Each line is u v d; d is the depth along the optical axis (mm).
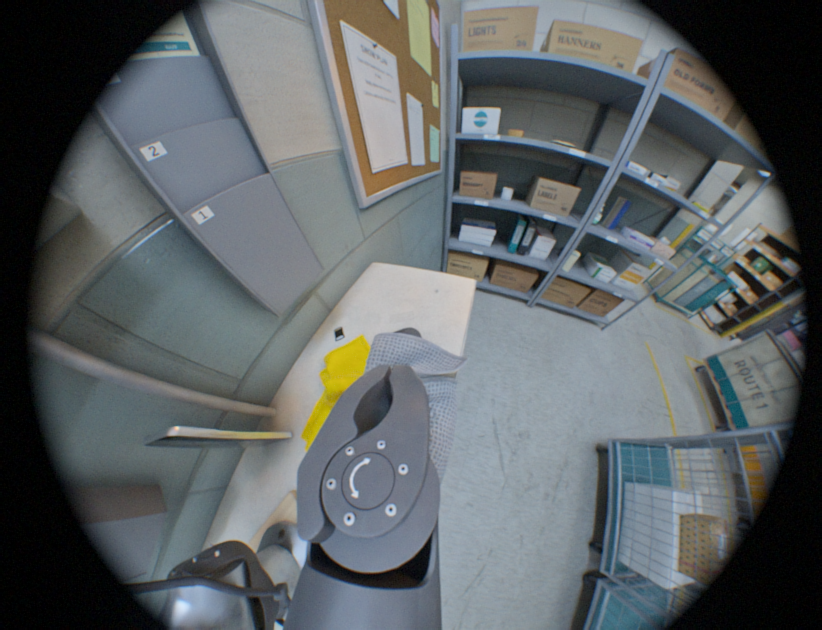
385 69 147
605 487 477
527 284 1289
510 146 709
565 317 1299
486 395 998
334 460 55
